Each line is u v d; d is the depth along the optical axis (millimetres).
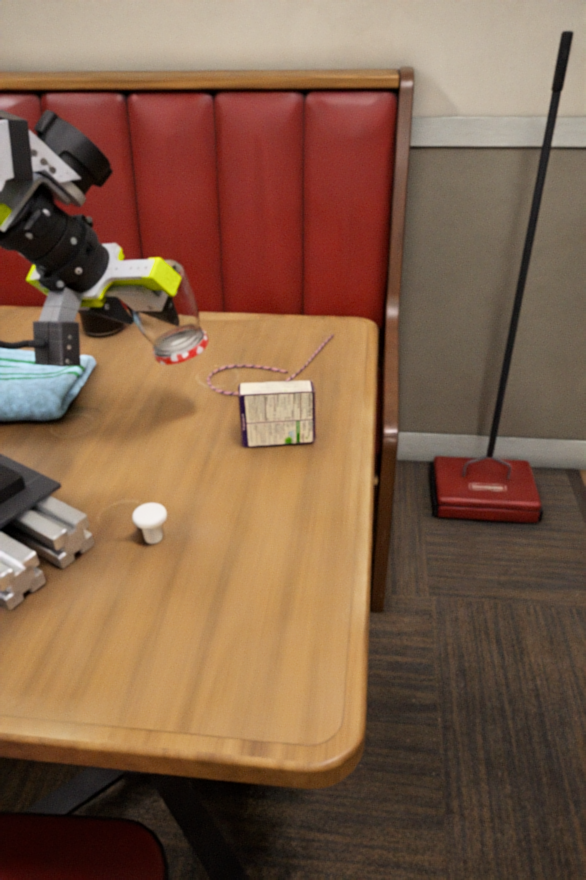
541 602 1534
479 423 1902
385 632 1471
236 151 1413
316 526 662
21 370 894
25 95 1426
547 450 1920
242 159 1417
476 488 1763
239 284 1539
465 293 1686
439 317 1731
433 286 1685
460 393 1853
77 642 549
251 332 1032
